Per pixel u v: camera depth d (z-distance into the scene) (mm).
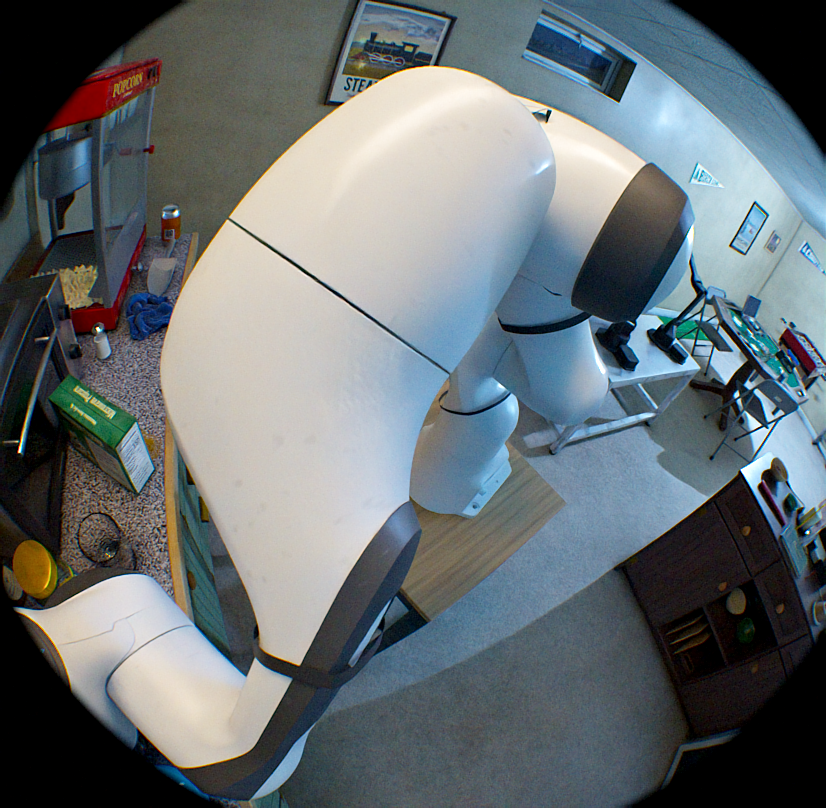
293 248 113
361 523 132
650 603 1558
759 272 4133
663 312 4030
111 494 559
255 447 119
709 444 2767
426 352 135
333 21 1297
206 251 131
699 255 3486
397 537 140
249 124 1606
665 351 2202
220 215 1938
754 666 940
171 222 982
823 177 1237
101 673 127
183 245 1063
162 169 1580
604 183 174
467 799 922
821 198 1696
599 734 1186
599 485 2157
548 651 1452
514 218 133
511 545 727
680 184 2692
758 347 2594
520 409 2374
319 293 114
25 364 395
